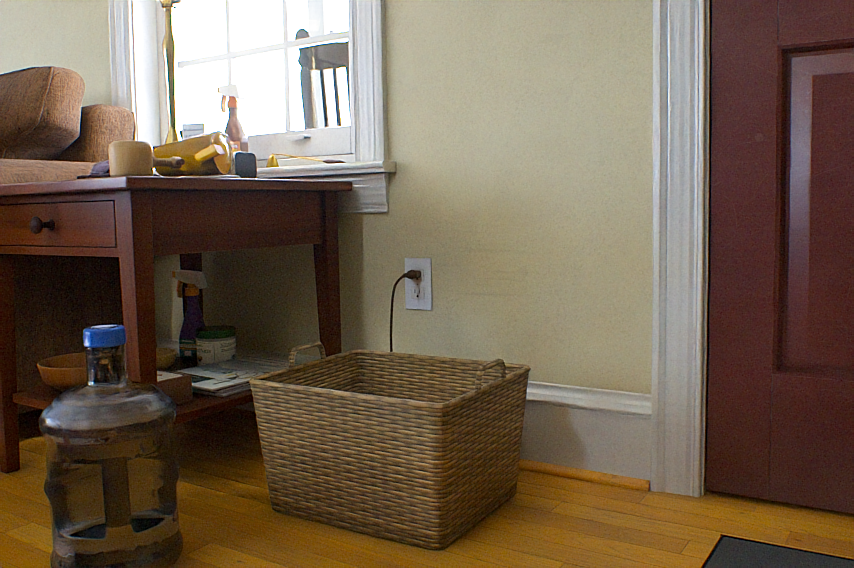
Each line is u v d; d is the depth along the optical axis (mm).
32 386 1843
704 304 1402
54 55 2411
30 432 1925
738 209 1357
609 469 1509
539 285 1576
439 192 1685
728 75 1346
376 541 1267
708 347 1420
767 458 1365
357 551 1231
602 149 1480
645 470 1470
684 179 1391
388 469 1242
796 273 1325
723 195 1369
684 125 1382
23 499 1468
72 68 2365
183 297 2021
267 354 2004
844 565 1125
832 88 1263
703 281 1393
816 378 1311
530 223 1575
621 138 1458
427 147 1692
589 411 1522
